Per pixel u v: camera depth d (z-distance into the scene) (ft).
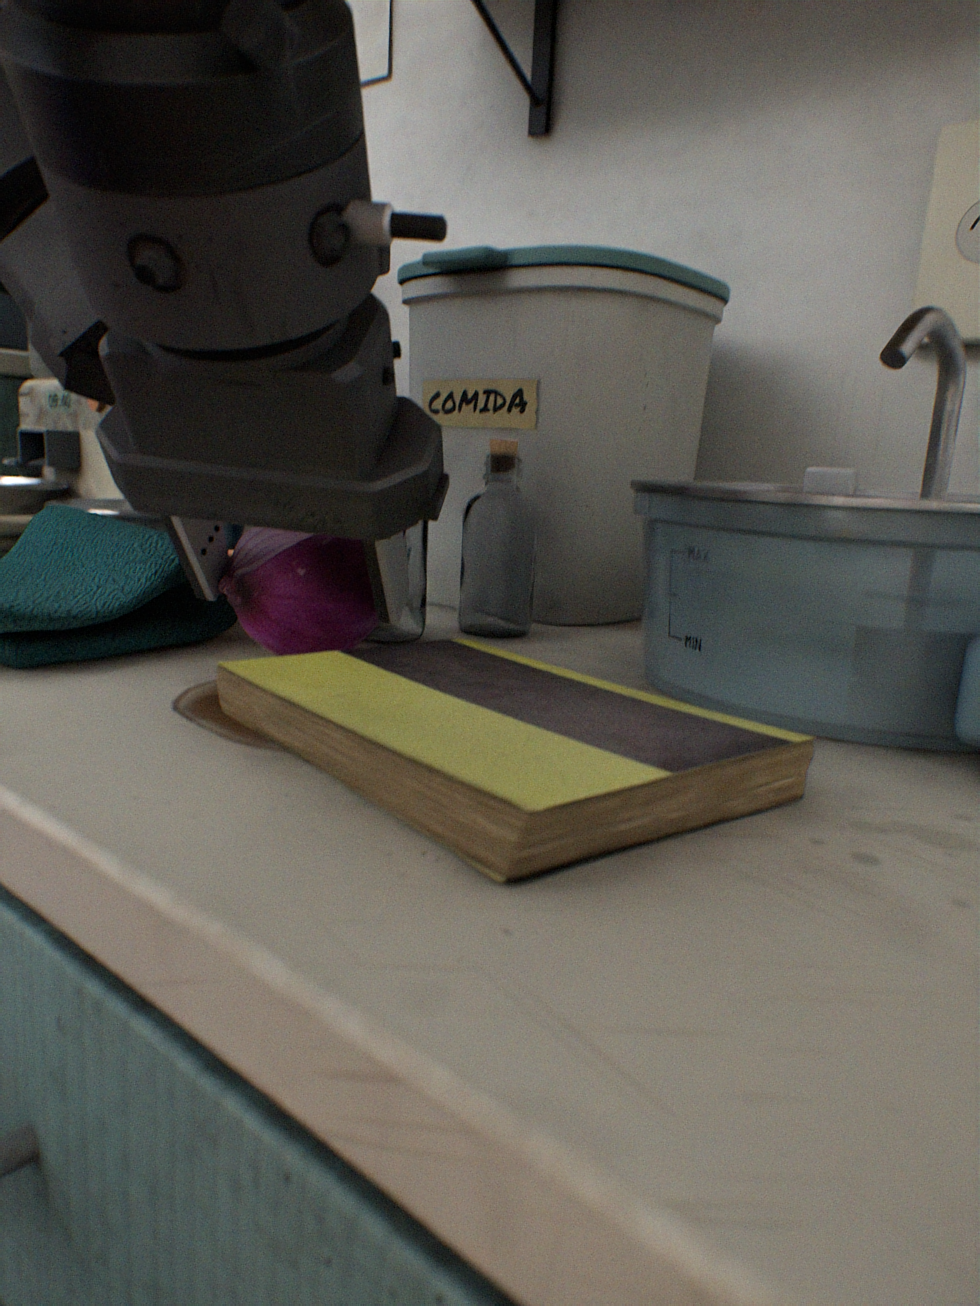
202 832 0.752
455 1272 0.495
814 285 1.996
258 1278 0.612
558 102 2.363
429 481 1.079
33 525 1.587
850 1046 0.519
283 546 1.353
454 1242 0.478
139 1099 0.699
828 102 1.938
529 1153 0.436
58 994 0.777
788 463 2.077
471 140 2.559
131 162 0.755
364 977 0.558
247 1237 0.616
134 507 1.117
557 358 1.661
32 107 0.763
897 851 0.791
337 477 1.037
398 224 0.861
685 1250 0.386
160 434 1.036
